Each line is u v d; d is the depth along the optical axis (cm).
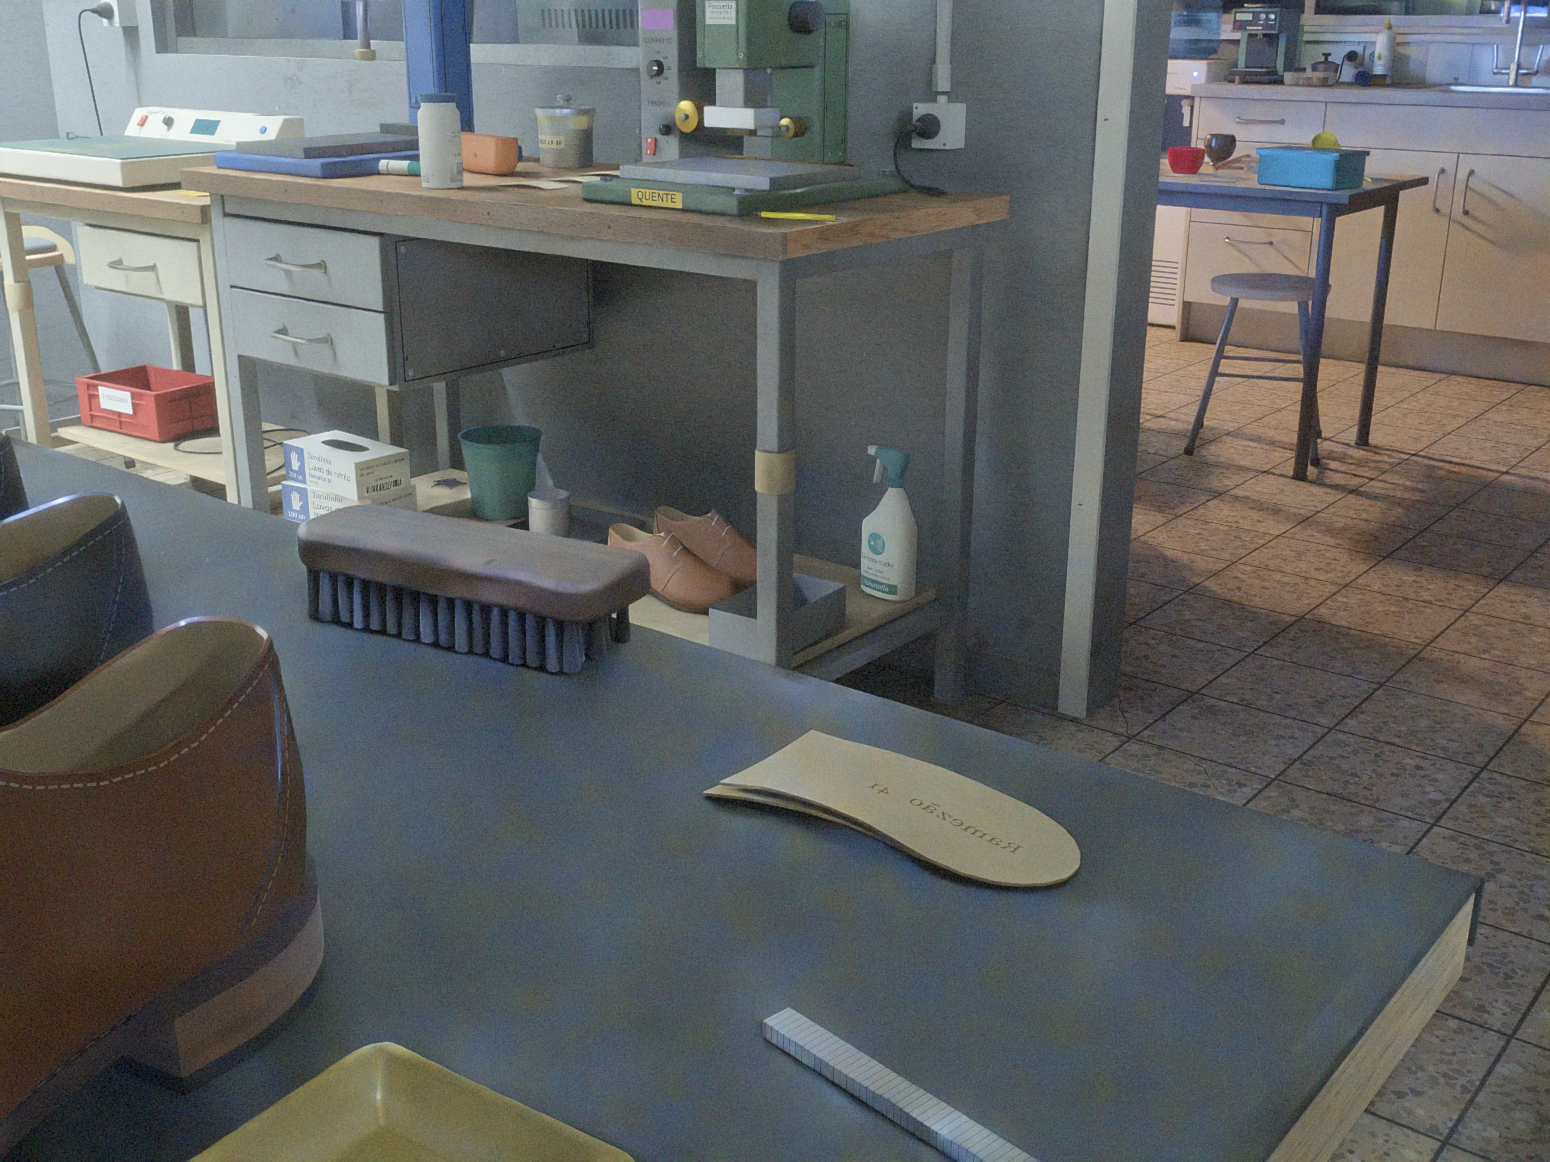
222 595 79.4
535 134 334.7
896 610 279.8
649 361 331.2
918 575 303.0
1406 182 431.2
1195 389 534.6
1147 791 59.9
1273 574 360.9
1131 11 249.5
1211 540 383.7
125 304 445.5
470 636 72.1
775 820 57.6
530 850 55.6
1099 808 58.6
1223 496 418.1
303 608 77.7
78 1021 39.7
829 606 265.7
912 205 251.9
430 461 382.1
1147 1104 42.8
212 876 42.4
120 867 40.3
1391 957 49.4
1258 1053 44.9
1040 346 275.2
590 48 324.5
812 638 263.1
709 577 276.7
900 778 58.6
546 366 350.0
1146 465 446.1
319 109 374.7
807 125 253.7
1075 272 267.7
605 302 334.5
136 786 40.8
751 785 58.2
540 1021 46.2
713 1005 47.0
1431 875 54.1
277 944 44.9
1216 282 448.7
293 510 324.1
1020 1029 45.9
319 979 47.8
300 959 46.2
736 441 322.2
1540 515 403.4
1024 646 292.5
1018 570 289.2
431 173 271.2
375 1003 47.0
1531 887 232.9
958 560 284.5
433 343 293.2
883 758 60.0
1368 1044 47.1
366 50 305.9
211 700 48.1
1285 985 48.0
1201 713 289.9
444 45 315.1
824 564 300.5
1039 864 54.1
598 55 323.7
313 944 47.2
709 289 316.6
